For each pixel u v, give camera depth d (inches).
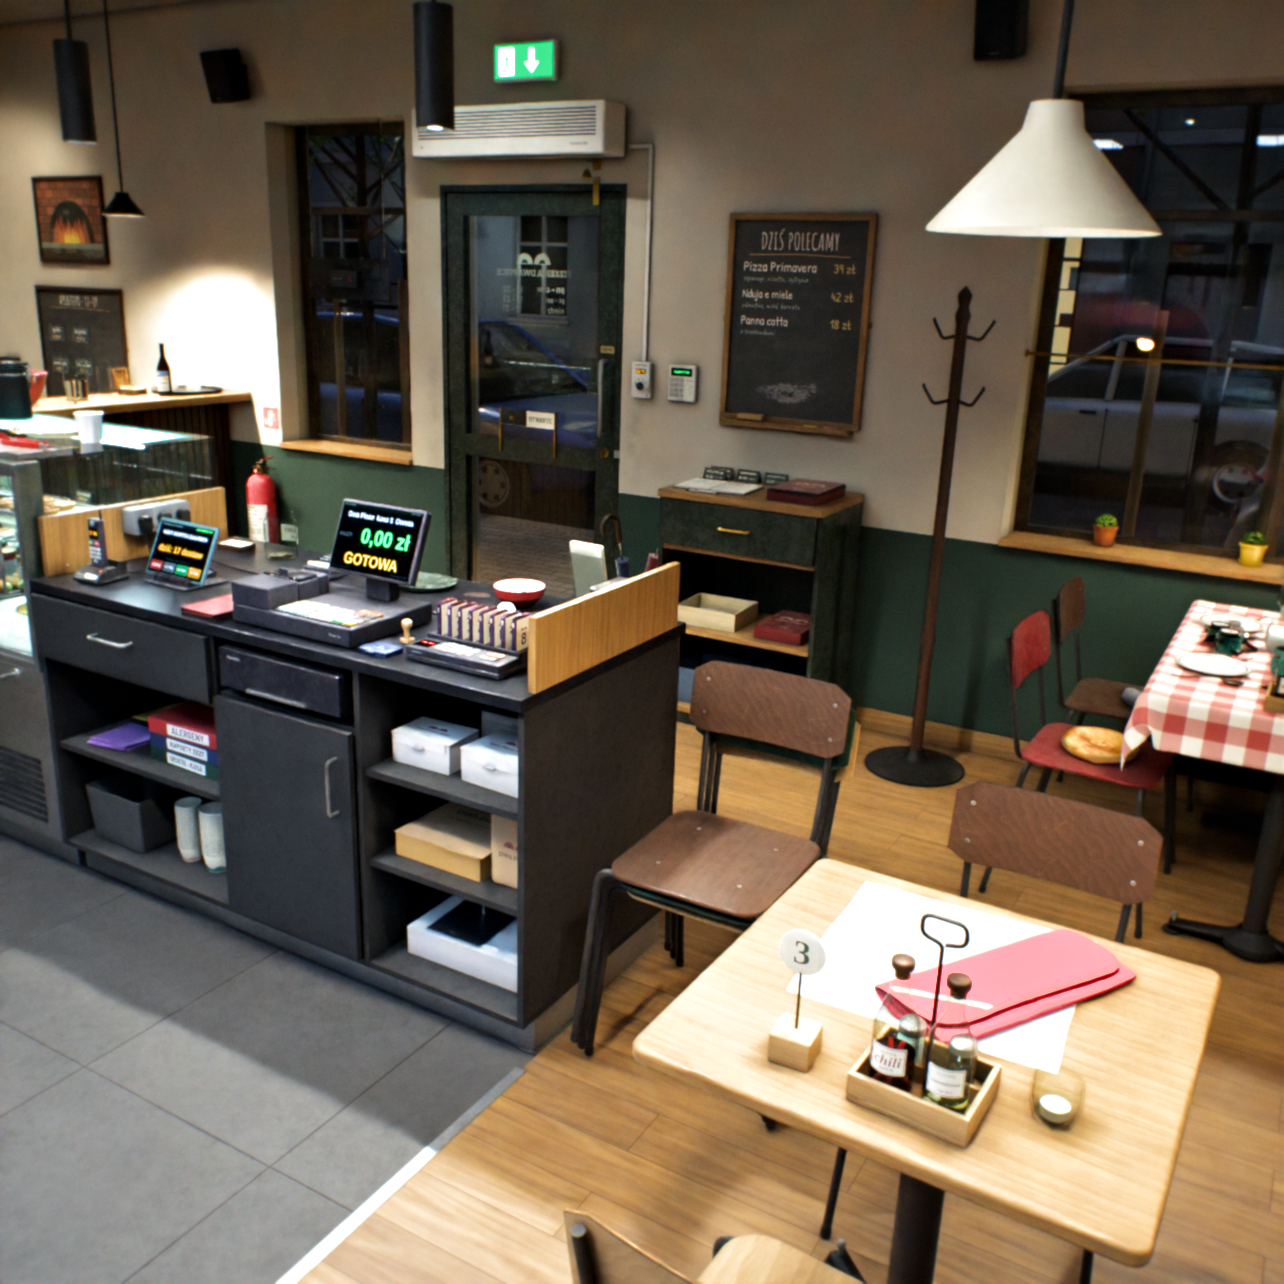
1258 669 136.50
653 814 124.97
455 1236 90.96
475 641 109.22
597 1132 102.45
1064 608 161.06
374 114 218.11
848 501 181.91
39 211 271.04
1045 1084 64.37
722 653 207.08
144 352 265.03
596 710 110.74
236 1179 95.88
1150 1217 55.39
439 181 214.39
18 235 277.43
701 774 115.81
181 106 241.81
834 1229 92.85
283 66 226.13
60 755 137.99
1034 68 161.20
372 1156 98.84
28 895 137.18
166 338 260.35
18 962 124.18
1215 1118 106.75
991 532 179.10
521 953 107.20
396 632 116.17
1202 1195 97.61
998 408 174.26
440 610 110.28
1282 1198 97.57
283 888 121.07
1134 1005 71.74
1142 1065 66.22
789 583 197.35
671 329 198.01
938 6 165.44
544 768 104.62
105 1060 109.52
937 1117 59.81
